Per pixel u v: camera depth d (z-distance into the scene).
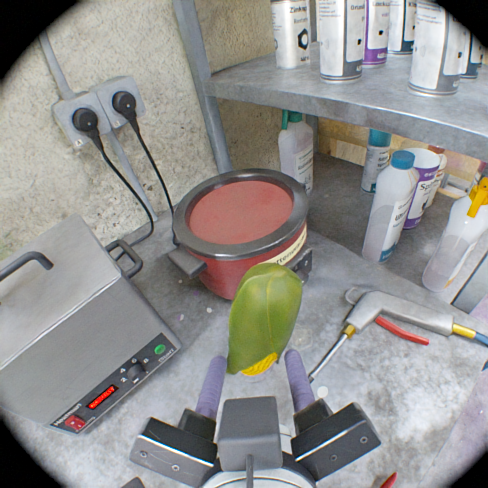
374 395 0.309
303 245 0.390
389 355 0.339
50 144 0.410
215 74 0.534
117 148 0.479
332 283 0.429
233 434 0.125
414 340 0.338
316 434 0.144
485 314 1.189
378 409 0.298
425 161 0.541
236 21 0.531
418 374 0.316
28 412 0.235
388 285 0.410
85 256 0.278
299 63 0.470
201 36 0.467
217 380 0.222
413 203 0.544
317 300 0.412
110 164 0.447
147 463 0.136
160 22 0.436
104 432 0.319
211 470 0.134
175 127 0.561
